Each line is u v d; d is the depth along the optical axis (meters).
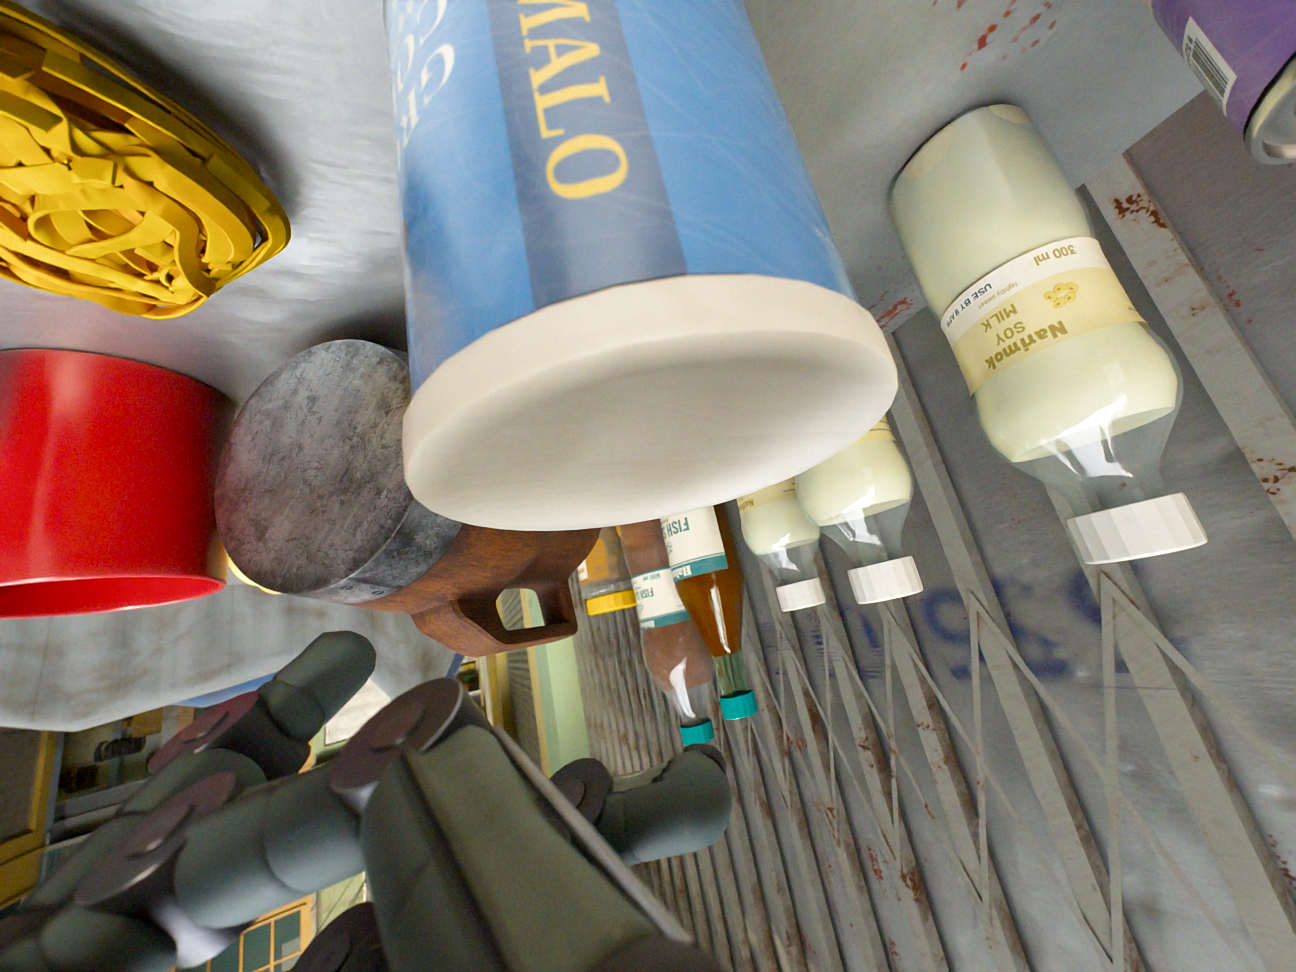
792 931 0.737
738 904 0.905
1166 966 0.341
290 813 0.056
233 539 0.181
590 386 0.063
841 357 0.069
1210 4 0.106
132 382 0.192
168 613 1.832
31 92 0.092
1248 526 0.289
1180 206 0.304
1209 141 0.290
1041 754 0.384
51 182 0.102
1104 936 0.355
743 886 0.899
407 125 0.083
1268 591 0.284
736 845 0.863
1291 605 0.276
